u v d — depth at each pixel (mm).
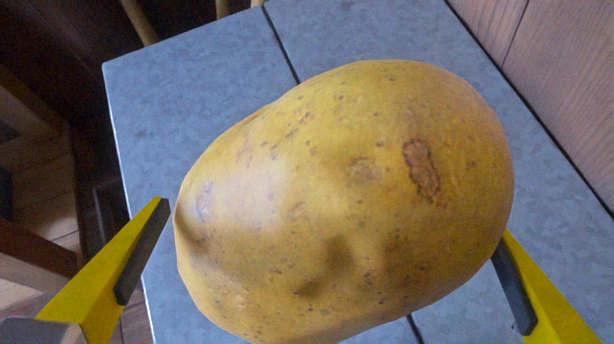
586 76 365
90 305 82
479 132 83
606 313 359
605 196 398
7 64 1288
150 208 110
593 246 385
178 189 463
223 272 101
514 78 465
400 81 85
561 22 368
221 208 97
